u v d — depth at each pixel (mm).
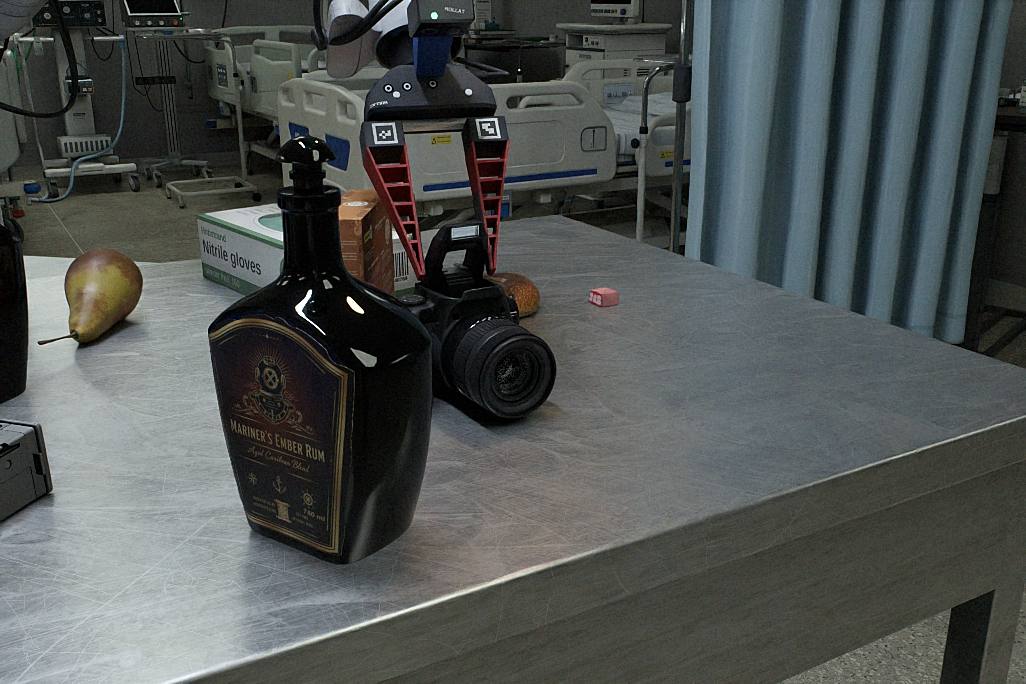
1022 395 791
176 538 583
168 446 702
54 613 512
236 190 6027
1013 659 1896
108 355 881
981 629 861
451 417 750
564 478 655
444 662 563
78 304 911
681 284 1097
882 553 744
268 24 7332
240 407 556
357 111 3292
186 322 970
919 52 2299
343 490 530
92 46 6798
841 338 923
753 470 666
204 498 629
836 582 725
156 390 802
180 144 7259
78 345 906
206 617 509
